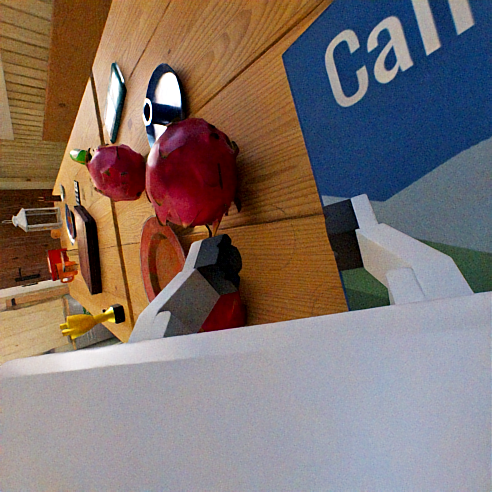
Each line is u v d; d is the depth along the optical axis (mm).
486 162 98
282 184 241
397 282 58
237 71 264
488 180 98
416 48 109
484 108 96
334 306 217
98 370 66
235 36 260
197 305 96
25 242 2758
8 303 2605
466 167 102
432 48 105
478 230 102
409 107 114
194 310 96
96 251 898
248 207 281
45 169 2611
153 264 497
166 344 64
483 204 100
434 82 106
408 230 121
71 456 53
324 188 151
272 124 240
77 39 1053
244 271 301
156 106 357
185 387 53
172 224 428
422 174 114
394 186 123
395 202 124
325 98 143
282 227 248
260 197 265
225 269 97
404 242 65
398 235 67
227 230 315
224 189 244
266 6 226
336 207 86
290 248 244
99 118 701
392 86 118
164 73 366
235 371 51
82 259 981
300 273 239
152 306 87
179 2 325
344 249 82
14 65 1178
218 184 230
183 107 333
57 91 1365
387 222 128
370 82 124
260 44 237
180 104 346
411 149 115
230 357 53
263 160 254
